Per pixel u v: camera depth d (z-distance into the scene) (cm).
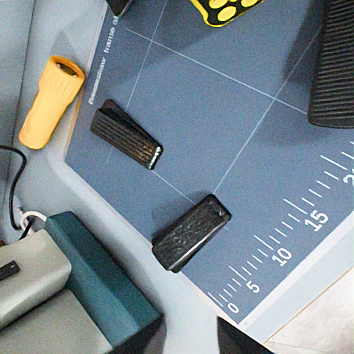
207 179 24.1
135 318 27.0
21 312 28.1
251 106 20.7
